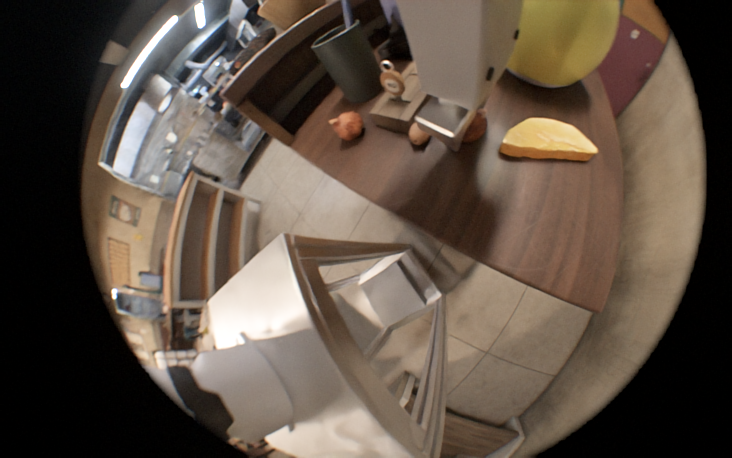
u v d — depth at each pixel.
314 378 0.089
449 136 0.074
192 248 0.802
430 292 0.685
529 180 0.105
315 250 0.219
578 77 0.086
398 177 0.144
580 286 0.058
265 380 0.076
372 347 0.463
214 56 2.516
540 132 0.101
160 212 1.062
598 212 0.070
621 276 0.288
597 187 0.077
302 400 0.072
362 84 0.184
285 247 0.171
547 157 0.103
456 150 0.127
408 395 0.411
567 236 0.077
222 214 1.271
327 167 0.179
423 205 0.126
